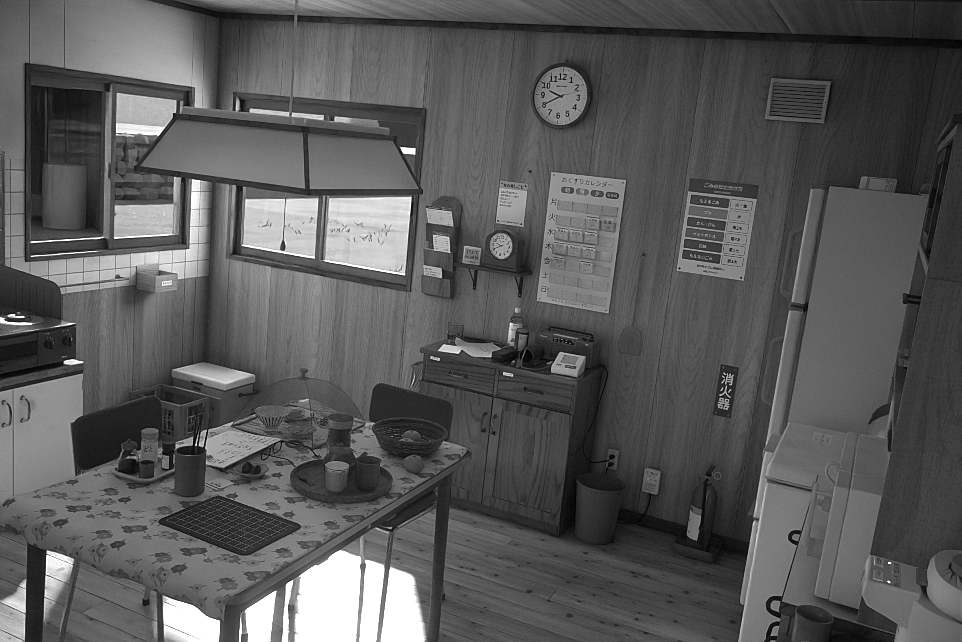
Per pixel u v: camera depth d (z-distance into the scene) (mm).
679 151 3924
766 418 3914
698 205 3917
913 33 3347
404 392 3275
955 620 1440
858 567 1767
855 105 3592
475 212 4401
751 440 3956
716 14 3367
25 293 3892
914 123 3509
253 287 5080
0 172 3895
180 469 2369
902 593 1504
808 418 3221
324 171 2162
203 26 4831
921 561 1686
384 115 4582
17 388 3535
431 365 4187
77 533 2111
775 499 2709
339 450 2604
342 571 3501
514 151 4266
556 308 4280
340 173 2222
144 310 4803
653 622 3355
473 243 4428
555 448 3954
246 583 1967
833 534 1780
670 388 4086
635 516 4237
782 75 3697
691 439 4075
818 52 3626
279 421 2970
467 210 4418
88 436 2662
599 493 3905
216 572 1994
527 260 4313
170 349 5033
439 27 4341
